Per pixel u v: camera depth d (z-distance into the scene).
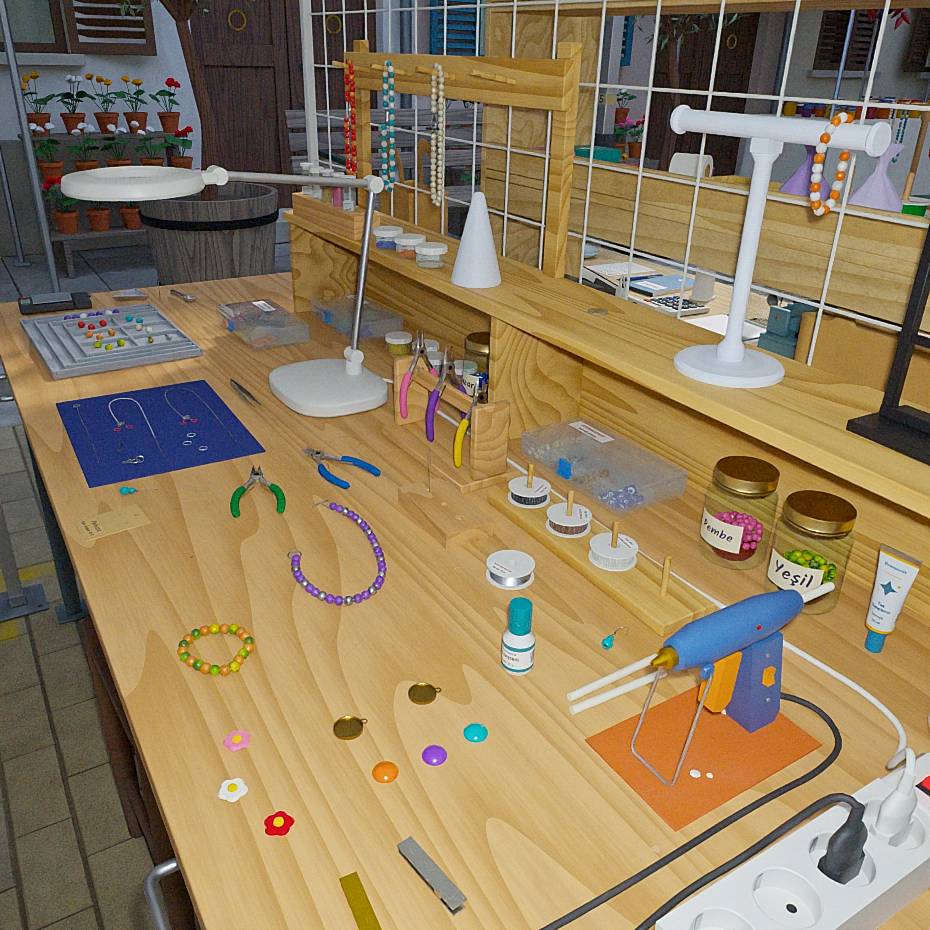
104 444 1.113
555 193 1.140
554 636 0.776
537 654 0.752
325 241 1.670
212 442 1.128
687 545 0.927
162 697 0.690
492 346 1.095
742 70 7.263
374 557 0.888
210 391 1.293
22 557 2.218
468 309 1.417
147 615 0.788
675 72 4.875
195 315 1.664
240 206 3.582
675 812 0.596
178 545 0.900
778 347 1.381
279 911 0.522
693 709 0.691
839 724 0.682
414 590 0.836
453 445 1.118
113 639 0.755
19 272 4.445
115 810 1.496
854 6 0.979
